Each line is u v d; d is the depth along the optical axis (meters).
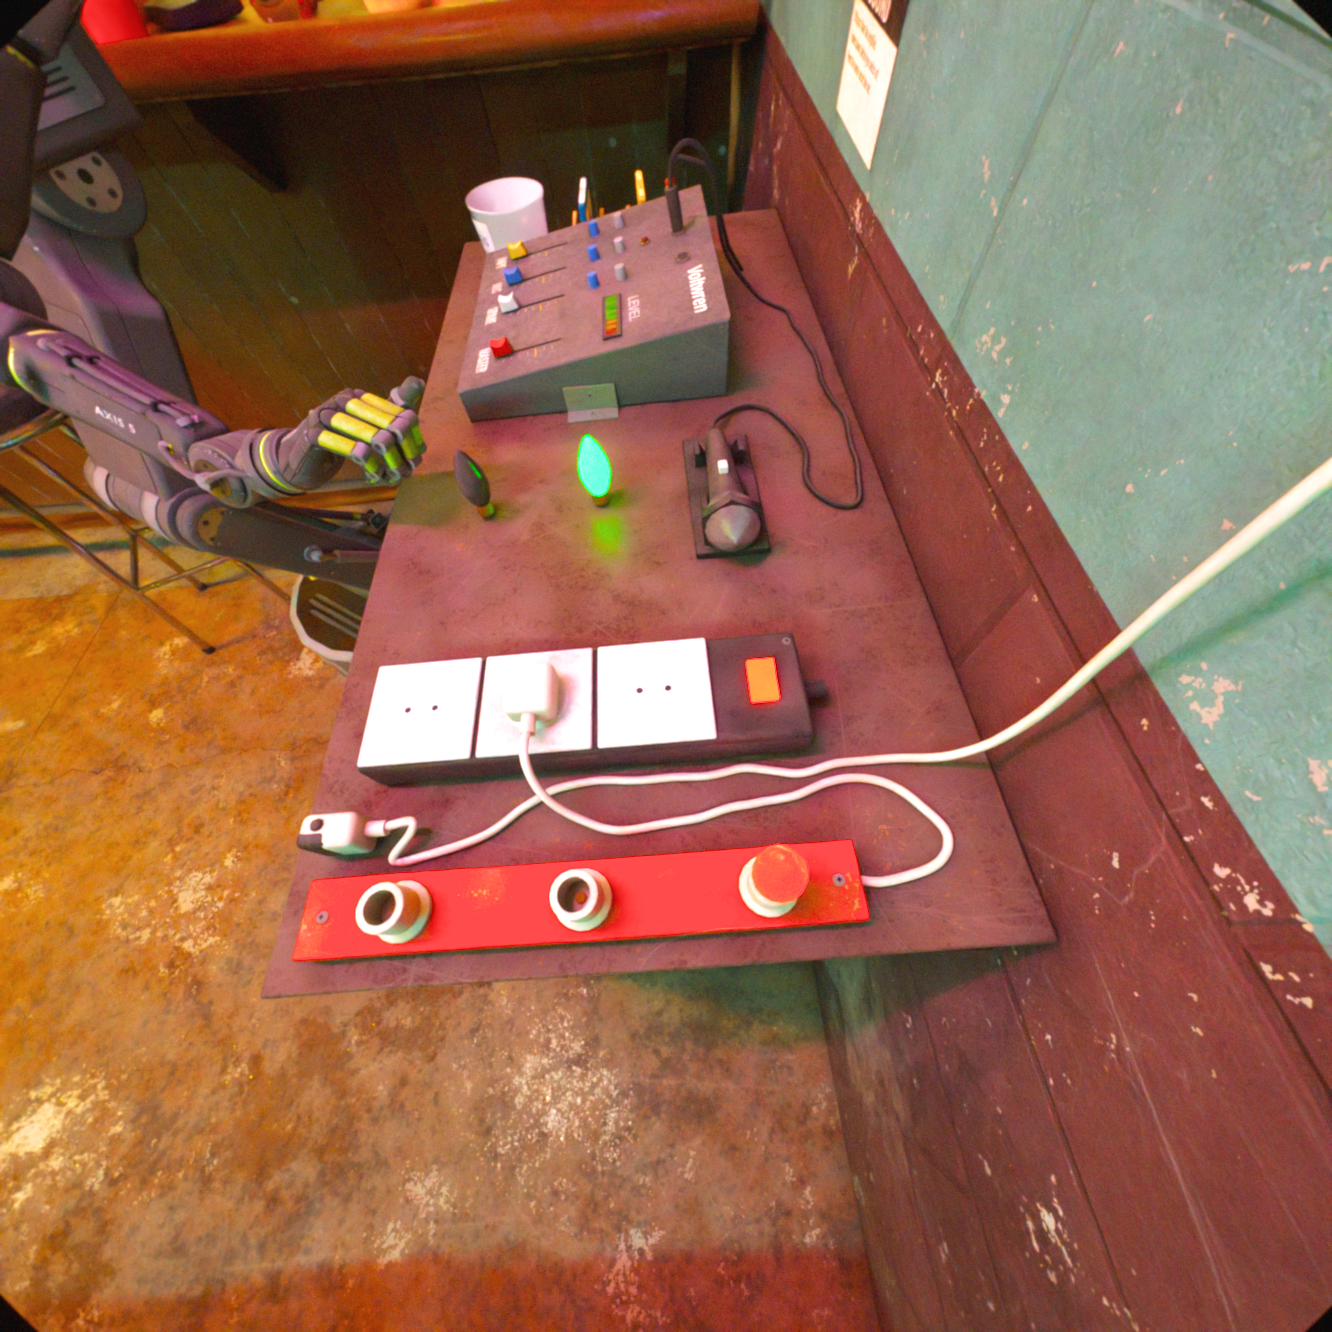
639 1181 0.955
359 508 1.886
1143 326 0.241
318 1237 0.952
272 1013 1.124
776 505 0.527
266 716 1.485
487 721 0.385
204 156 1.099
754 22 0.820
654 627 0.464
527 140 1.097
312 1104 1.043
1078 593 0.290
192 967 1.179
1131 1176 0.297
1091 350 0.269
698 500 0.526
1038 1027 0.362
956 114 0.368
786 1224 0.917
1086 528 0.281
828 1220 0.916
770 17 0.815
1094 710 0.286
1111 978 0.293
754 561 0.493
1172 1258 0.277
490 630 0.474
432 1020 1.097
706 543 0.480
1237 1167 0.237
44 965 1.205
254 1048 1.095
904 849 0.361
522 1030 1.078
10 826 1.374
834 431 0.576
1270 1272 0.227
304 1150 1.010
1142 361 0.243
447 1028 1.088
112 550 1.859
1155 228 0.234
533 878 0.348
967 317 0.369
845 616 0.457
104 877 1.292
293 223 1.194
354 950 0.334
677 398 0.616
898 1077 0.646
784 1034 1.046
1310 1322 0.208
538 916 0.337
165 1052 1.105
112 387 0.509
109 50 0.817
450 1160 0.987
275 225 1.196
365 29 0.808
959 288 0.376
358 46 0.817
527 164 1.128
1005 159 0.322
